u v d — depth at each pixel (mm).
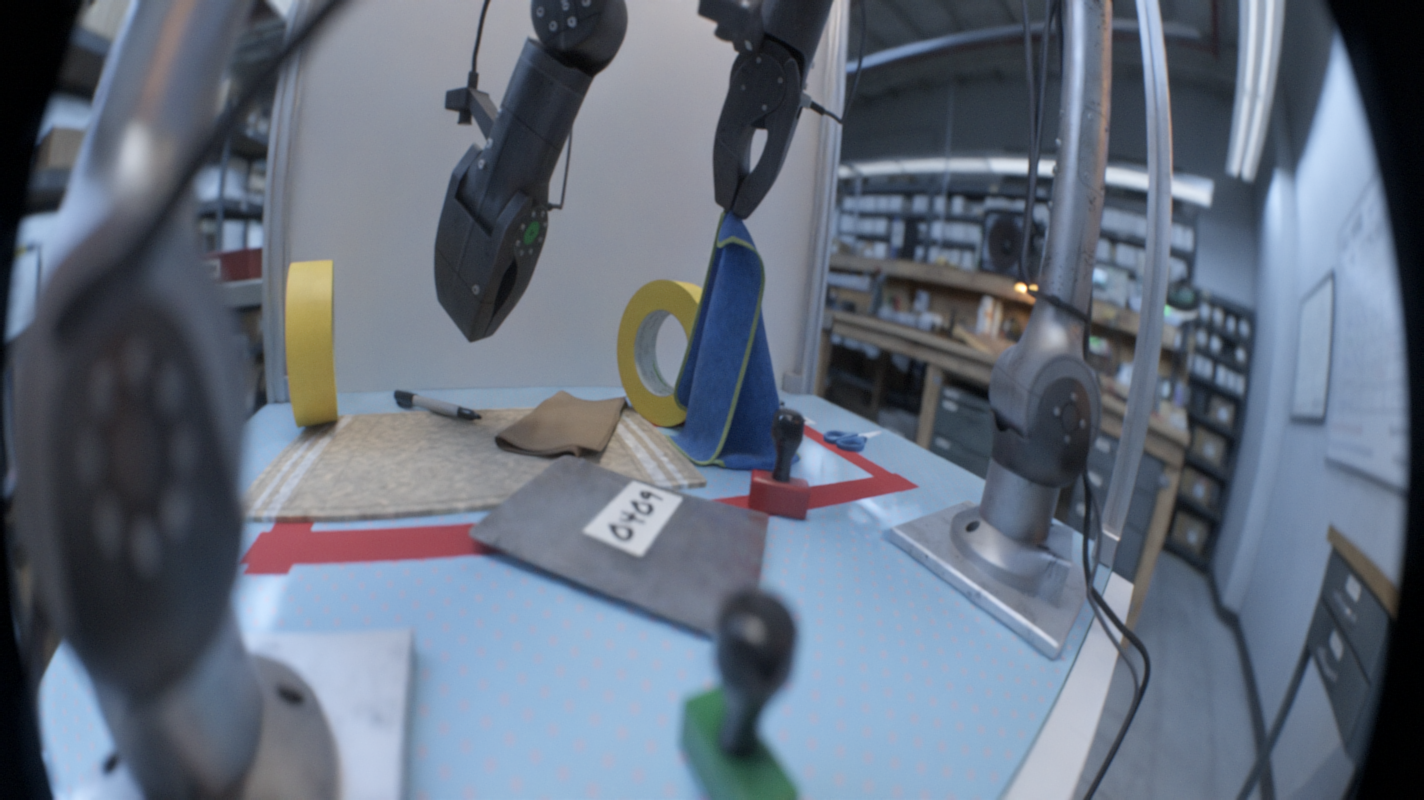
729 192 374
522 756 133
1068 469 216
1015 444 248
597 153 535
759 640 108
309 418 297
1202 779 603
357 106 356
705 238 648
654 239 608
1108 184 2919
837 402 4284
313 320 272
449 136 432
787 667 110
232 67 2604
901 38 4072
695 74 570
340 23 306
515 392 537
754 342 424
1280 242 793
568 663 178
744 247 404
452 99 330
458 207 308
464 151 447
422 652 159
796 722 167
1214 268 1916
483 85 435
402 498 255
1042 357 231
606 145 538
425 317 473
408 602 182
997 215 2438
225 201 1315
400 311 454
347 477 259
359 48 333
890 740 159
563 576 232
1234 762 550
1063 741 148
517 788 122
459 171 302
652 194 589
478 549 236
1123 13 1773
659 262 621
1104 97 184
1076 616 225
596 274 578
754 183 360
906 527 322
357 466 277
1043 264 248
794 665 113
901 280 3547
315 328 274
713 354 419
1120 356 1896
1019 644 214
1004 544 265
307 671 114
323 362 284
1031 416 232
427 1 362
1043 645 204
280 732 74
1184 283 1124
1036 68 3243
